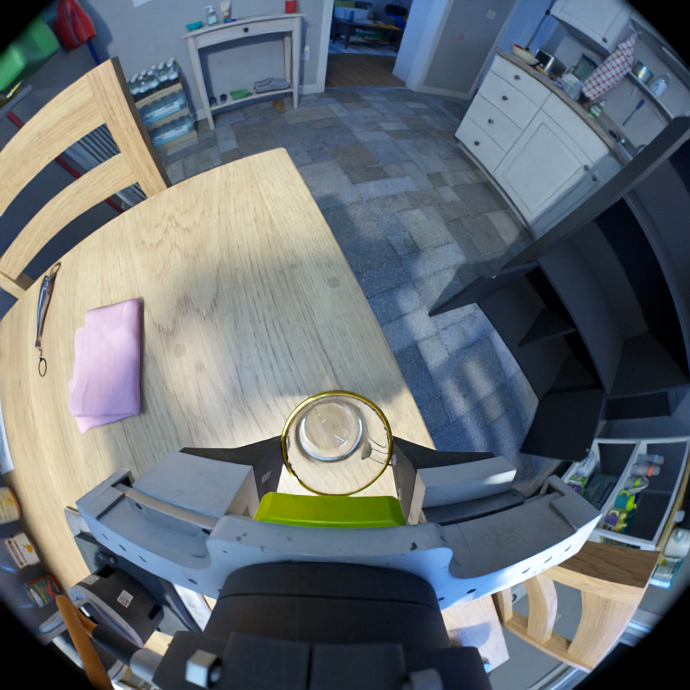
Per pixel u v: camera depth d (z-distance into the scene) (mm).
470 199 1313
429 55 1281
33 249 178
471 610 147
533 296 1147
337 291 236
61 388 169
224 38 661
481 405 984
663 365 366
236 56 943
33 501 102
